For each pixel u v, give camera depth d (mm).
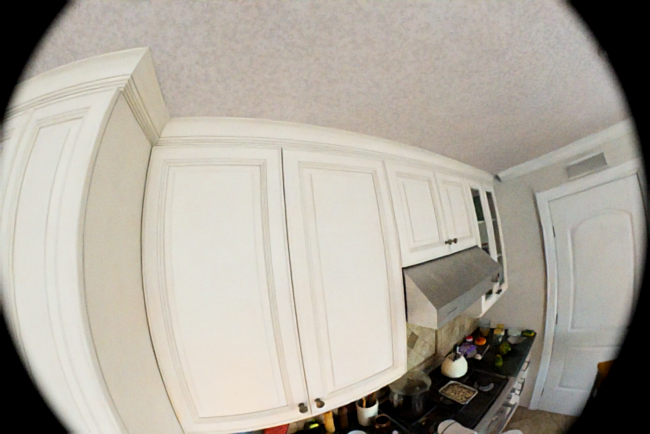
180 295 455
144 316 384
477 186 1251
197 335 446
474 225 1102
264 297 556
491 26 235
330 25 313
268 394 471
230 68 392
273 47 358
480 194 1261
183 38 266
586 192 625
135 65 255
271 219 609
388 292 731
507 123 640
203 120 551
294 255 615
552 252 905
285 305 570
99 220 248
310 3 256
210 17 241
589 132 482
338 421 788
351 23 308
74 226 178
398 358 673
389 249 761
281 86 492
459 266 844
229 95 485
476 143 863
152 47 251
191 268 486
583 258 641
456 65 396
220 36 294
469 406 612
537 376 737
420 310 663
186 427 329
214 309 485
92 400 109
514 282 1226
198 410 375
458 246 977
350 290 659
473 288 717
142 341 334
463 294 676
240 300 521
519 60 299
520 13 160
